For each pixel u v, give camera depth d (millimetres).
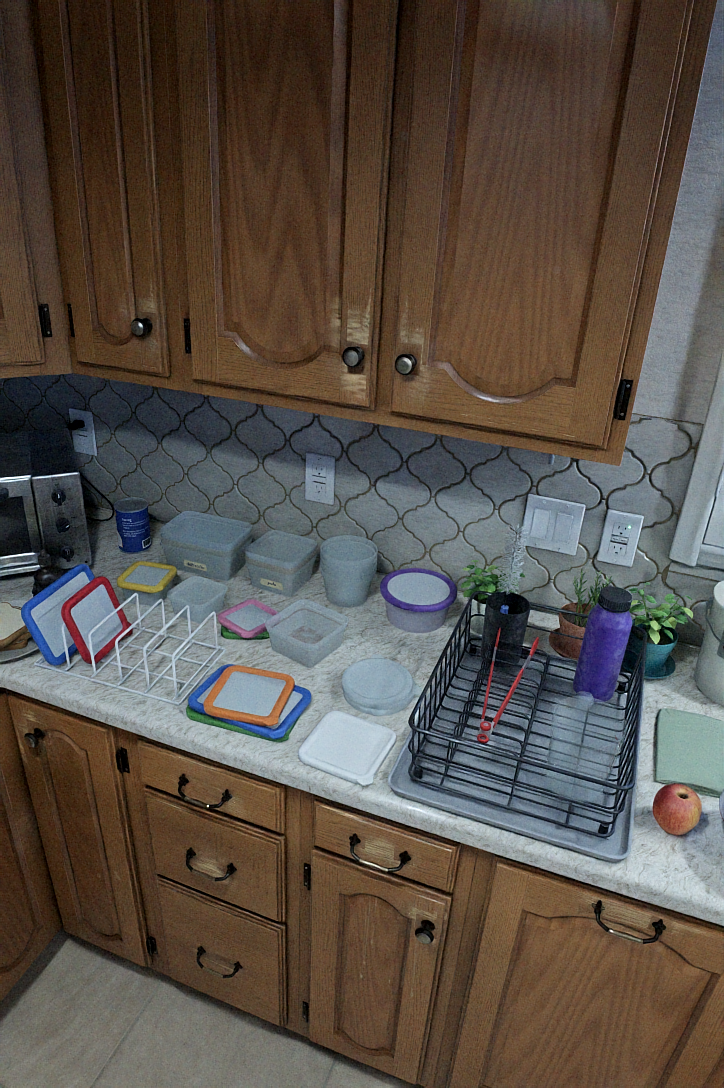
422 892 1193
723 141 1131
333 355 1172
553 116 926
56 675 1317
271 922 1388
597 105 904
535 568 1556
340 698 1305
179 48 1051
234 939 1443
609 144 921
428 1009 1322
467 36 924
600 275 984
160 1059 1584
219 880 1322
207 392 1309
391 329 1141
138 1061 1577
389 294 1119
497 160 971
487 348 1083
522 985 1198
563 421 1086
